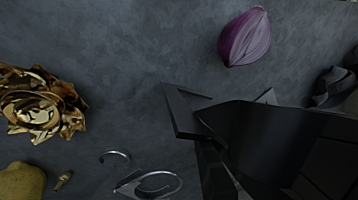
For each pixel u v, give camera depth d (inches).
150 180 11.81
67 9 5.43
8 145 7.34
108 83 7.15
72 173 9.32
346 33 9.64
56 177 9.14
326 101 11.80
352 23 9.35
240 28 5.36
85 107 6.77
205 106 9.51
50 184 9.29
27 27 5.38
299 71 10.21
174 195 13.94
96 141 8.61
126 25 6.16
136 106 8.18
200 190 14.79
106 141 8.80
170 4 6.21
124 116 8.29
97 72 6.77
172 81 8.01
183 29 6.84
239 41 5.94
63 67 6.31
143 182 11.70
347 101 13.70
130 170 10.61
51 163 8.54
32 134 6.56
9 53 5.61
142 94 7.91
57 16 5.45
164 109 8.77
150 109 8.51
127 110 8.15
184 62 7.65
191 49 7.41
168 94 5.16
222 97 9.52
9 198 6.35
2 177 6.57
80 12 5.57
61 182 8.34
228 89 9.32
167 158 11.04
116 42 6.38
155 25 6.45
